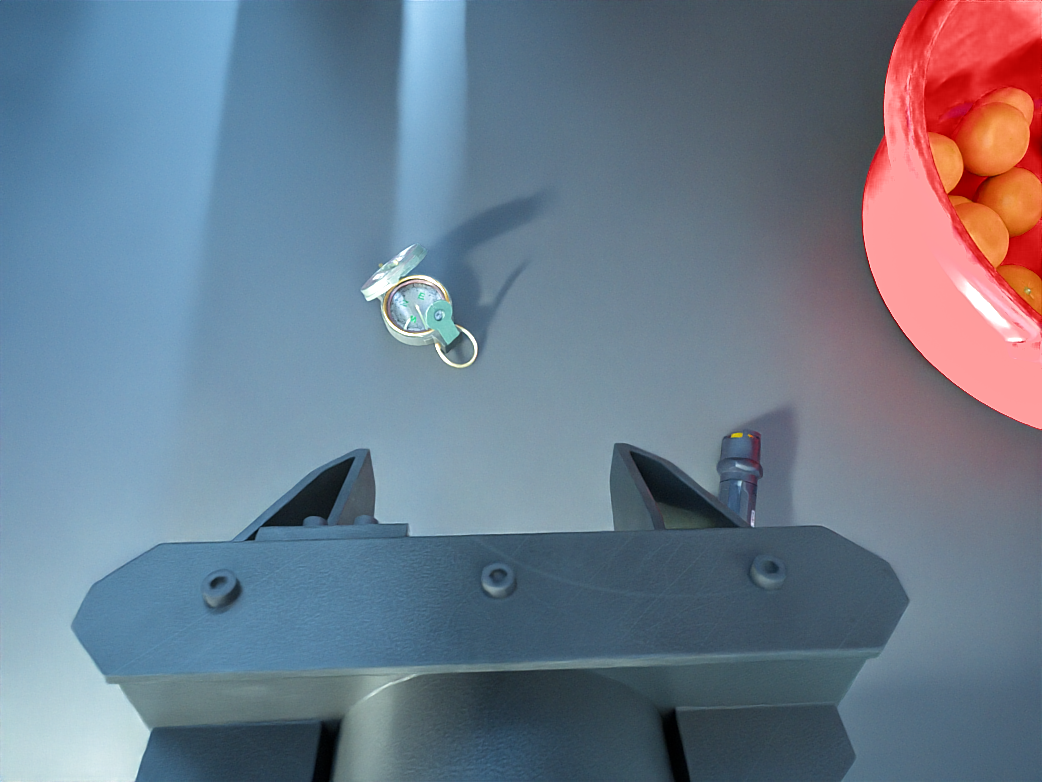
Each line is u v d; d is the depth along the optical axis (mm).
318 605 95
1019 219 528
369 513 169
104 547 482
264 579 98
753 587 98
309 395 517
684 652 90
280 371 522
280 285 544
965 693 461
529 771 94
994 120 511
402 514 491
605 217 566
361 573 99
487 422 513
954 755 450
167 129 586
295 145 583
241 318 535
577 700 103
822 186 578
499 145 586
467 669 89
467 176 576
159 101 594
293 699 110
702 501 154
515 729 98
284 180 573
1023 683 463
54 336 528
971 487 503
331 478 162
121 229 557
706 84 608
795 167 583
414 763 97
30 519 487
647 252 557
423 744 98
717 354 531
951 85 583
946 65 552
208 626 92
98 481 496
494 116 595
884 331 539
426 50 615
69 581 475
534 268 551
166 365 523
